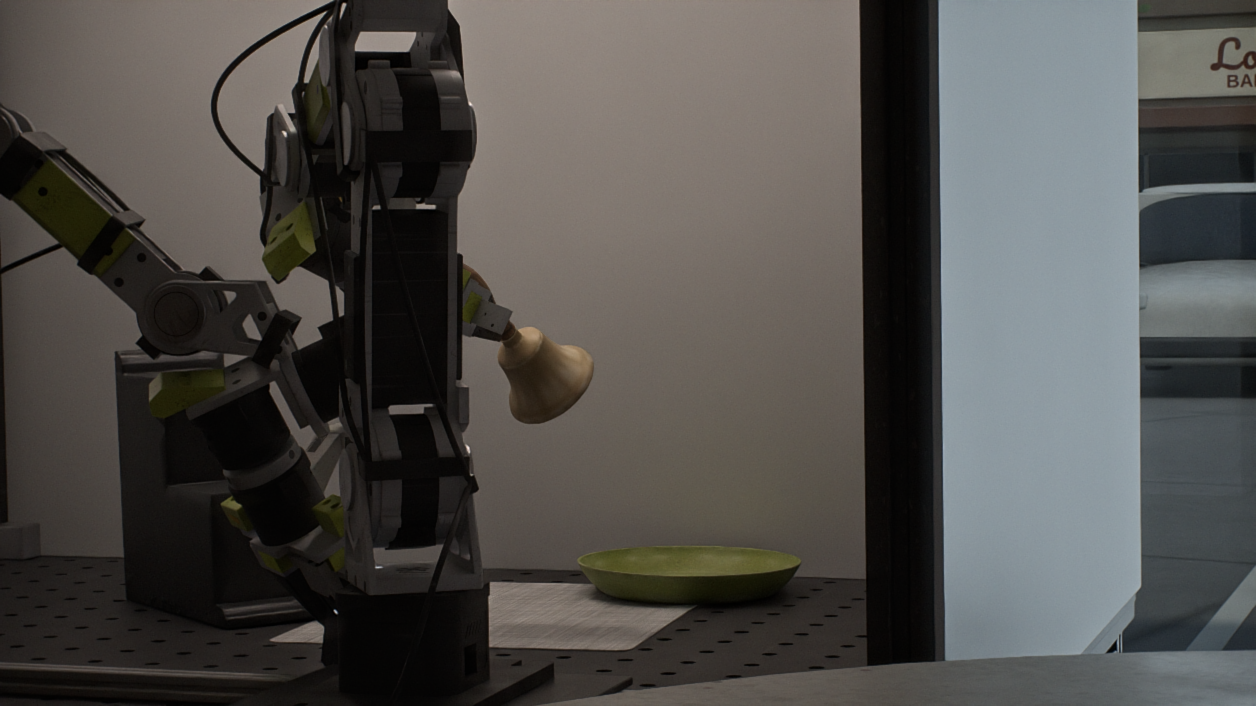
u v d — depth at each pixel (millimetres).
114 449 2640
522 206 2483
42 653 2034
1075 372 1921
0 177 1777
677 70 2425
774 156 2399
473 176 2497
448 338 1654
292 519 1836
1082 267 1957
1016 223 1668
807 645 2014
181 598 2219
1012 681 936
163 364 2328
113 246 1787
